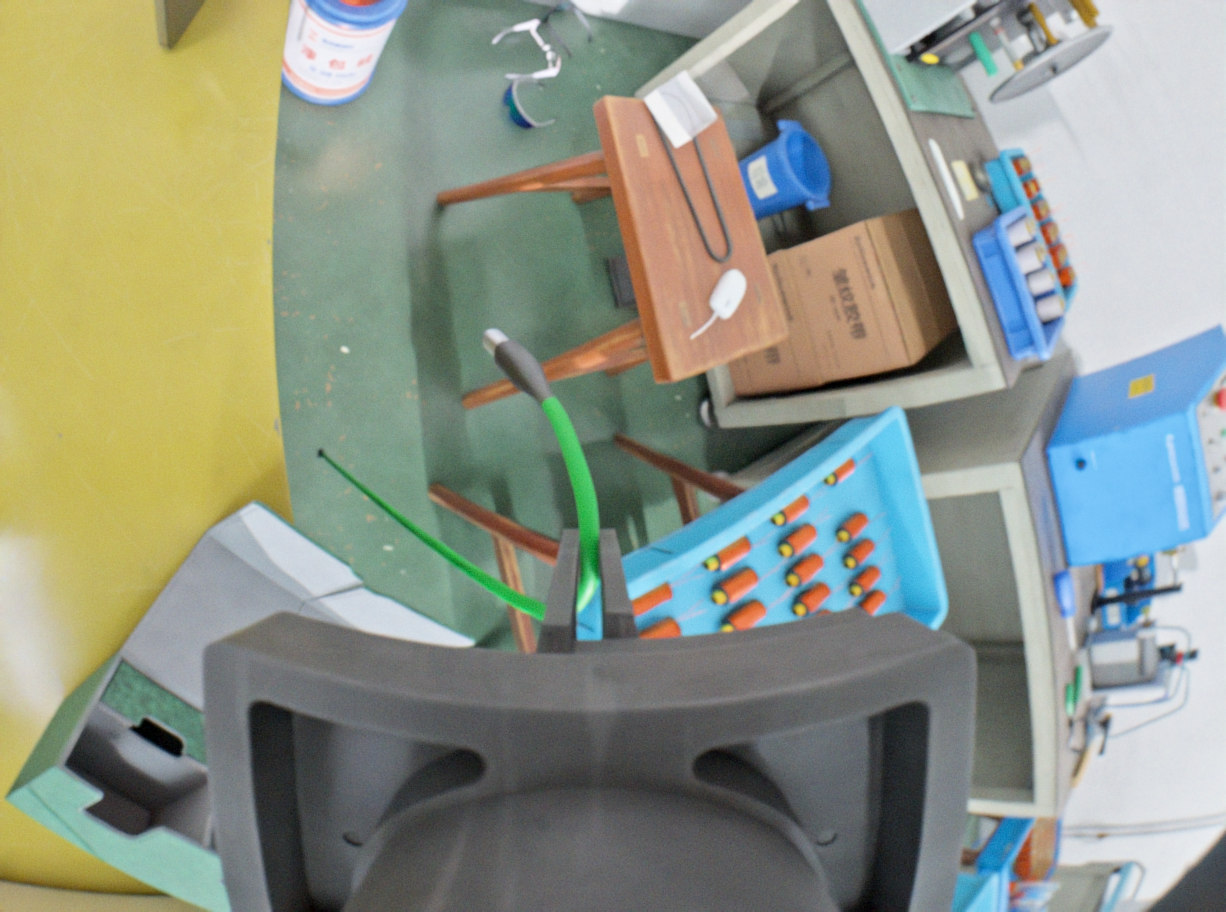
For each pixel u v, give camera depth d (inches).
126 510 4.23
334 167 37.37
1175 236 37.32
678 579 14.52
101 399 4.93
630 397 40.19
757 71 58.60
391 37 46.53
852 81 59.66
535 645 19.34
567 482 33.15
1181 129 39.02
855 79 59.37
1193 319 32.99
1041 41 32.51
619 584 2.87
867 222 36.16
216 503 5.10
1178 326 34.23
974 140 40.32
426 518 26.75
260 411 6.31
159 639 2.90
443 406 32.12
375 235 36.47
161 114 7.75
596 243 47.28
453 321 36.18
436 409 31.73
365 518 24.80
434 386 32.63
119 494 4.31
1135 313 38.91
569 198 48.37
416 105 44.45
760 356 40.72
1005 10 32.58
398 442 29.01
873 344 33.42
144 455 4.88
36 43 6.69
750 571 16.01
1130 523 15.55
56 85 6.68
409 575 23.72
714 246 27.26
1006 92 36.83
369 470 26.88
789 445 41.76
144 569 3.83
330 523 23.47
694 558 13.92
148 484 4.66
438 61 48.19
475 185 37.68
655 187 27.20
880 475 23.11
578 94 56.12
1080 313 44.36
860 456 23.74
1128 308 39.77
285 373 27.62
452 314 36.45
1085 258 45.63
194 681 2.71
